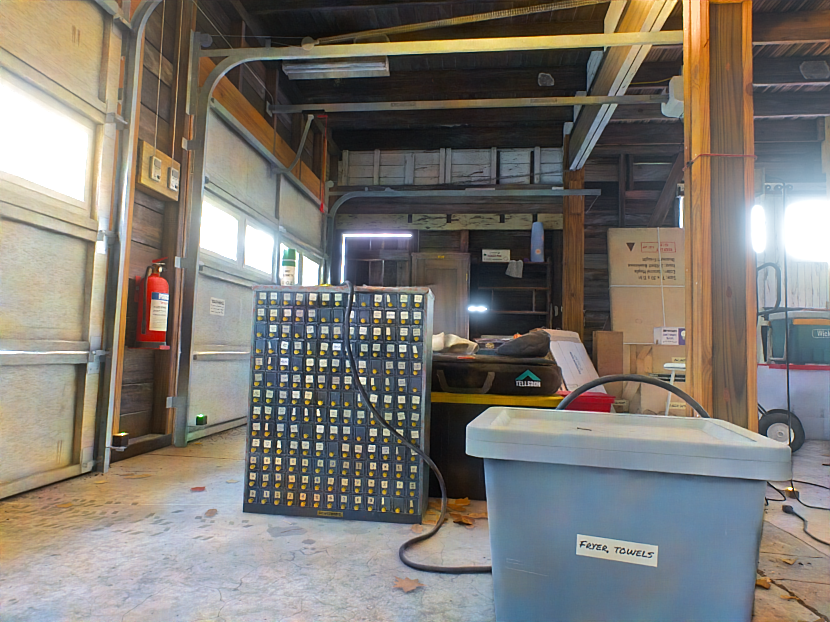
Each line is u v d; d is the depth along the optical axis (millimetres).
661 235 6057
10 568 1382
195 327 3327
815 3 4087
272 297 1947
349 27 4567
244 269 4010
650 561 990
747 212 2252
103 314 2527
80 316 2361
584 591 1021
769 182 6178
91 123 2404
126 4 2603
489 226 6409
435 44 3068
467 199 6493
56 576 1343
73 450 2335
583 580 1021
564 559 1030
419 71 5217
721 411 2208
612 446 987
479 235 6544
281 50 3181
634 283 5970
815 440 4088
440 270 5957
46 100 2153
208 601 1236
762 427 3476
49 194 2170
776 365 4196
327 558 1510
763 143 6216
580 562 1023
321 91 5327
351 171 6802
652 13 3183
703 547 967
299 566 1449
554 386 2150
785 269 2261
